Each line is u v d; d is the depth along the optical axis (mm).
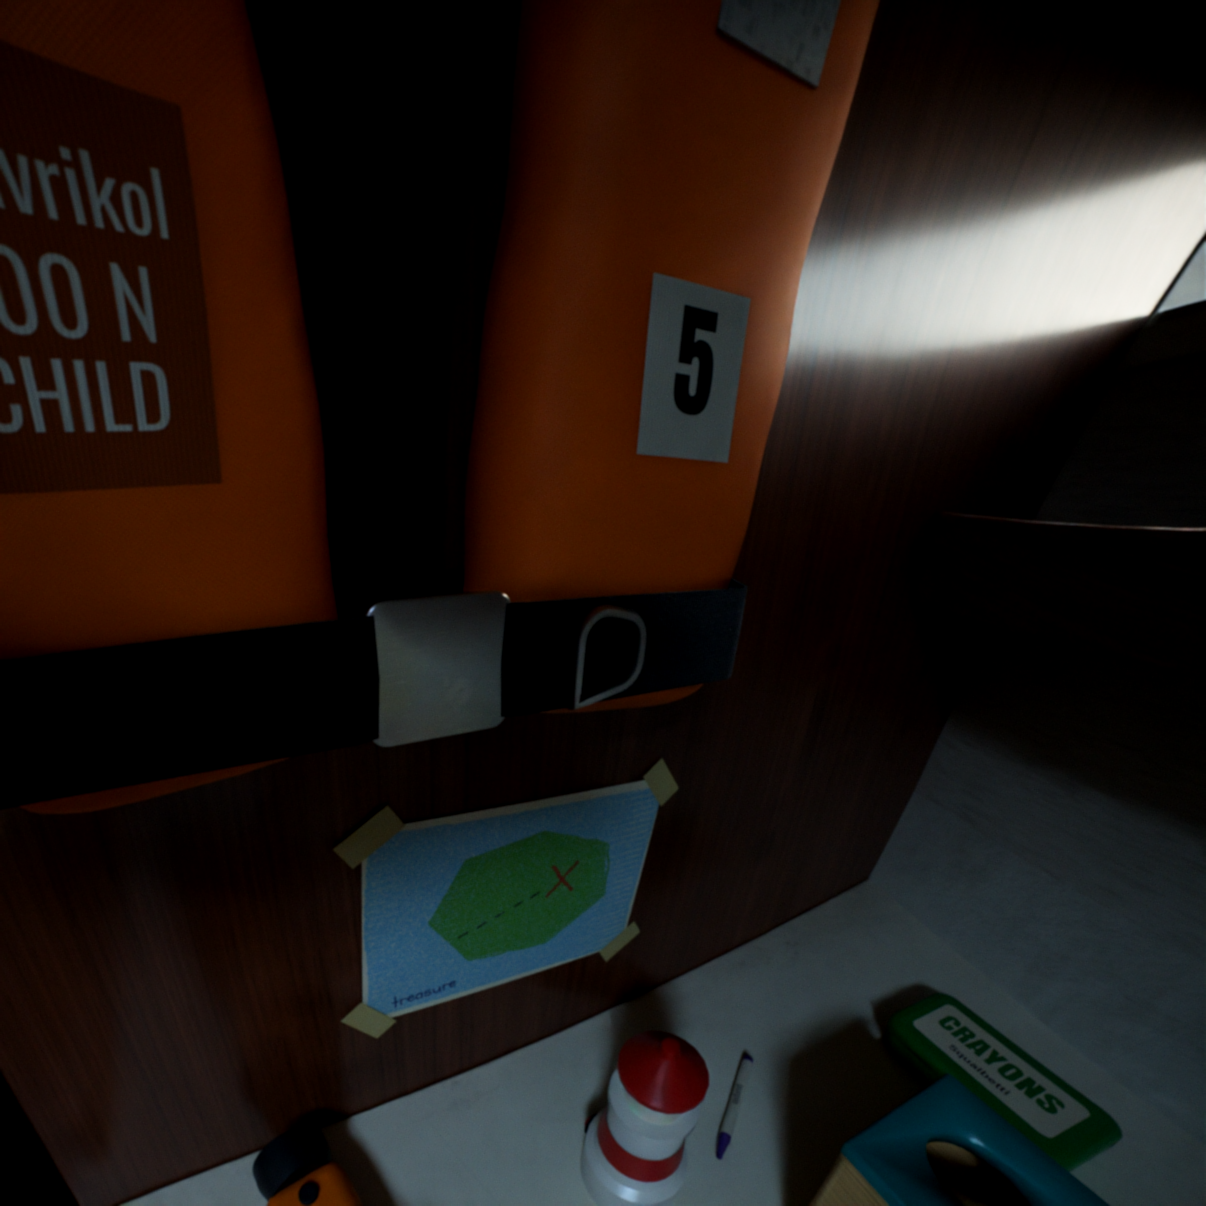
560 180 160
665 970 507
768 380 205
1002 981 499
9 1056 264
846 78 173
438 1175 361
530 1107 407
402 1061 397
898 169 288
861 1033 459
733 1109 395
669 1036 327
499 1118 399
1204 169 401
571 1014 467
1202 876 399
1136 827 431
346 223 195
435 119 177
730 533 227
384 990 358
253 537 153
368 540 225
